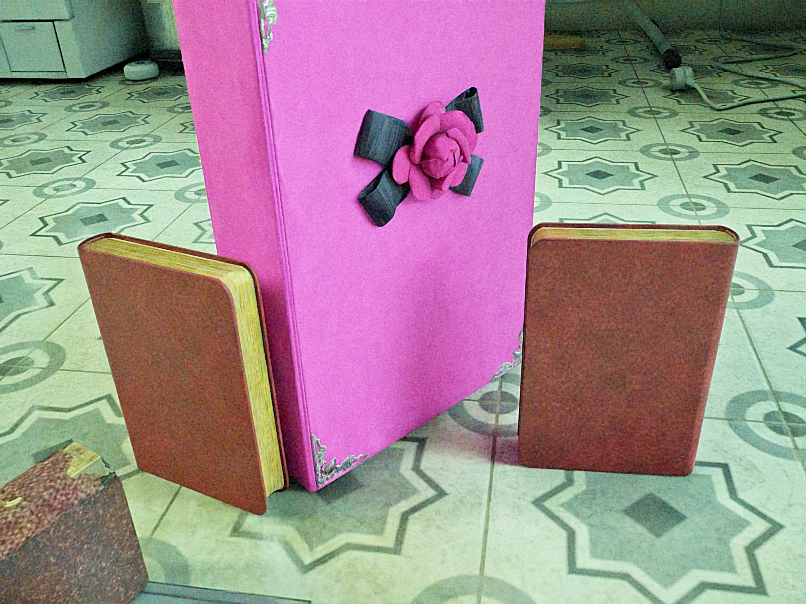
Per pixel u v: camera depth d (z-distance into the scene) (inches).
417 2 15.61
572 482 18.85
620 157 40.19
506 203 20.07
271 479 18.28
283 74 14.01
